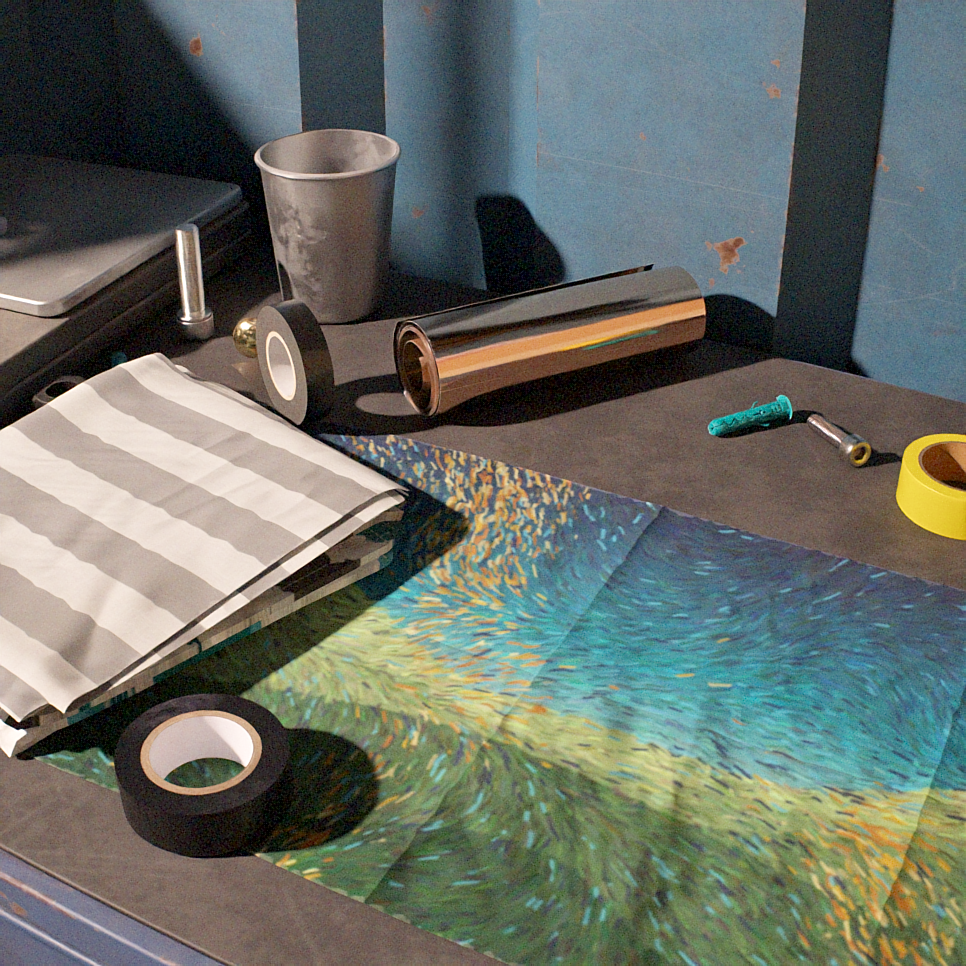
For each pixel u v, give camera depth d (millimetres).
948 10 591
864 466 583
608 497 562
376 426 614
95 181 774
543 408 627
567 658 475
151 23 772
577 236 707
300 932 374
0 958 427
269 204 677
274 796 401
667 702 455
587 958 364
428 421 618
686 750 435
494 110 735
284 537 499
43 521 508
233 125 779
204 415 575
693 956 364
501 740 440
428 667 472
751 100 625
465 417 620
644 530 541
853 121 630
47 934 401
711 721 447
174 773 427
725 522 548
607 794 419
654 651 478
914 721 443
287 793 410
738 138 638
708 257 677
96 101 869
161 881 389
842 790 417
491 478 575
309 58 738
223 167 798
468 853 399
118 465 541
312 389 584
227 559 487
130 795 393
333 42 737
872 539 536
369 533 521
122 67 798
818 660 472
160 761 420
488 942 370
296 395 595
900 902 376
